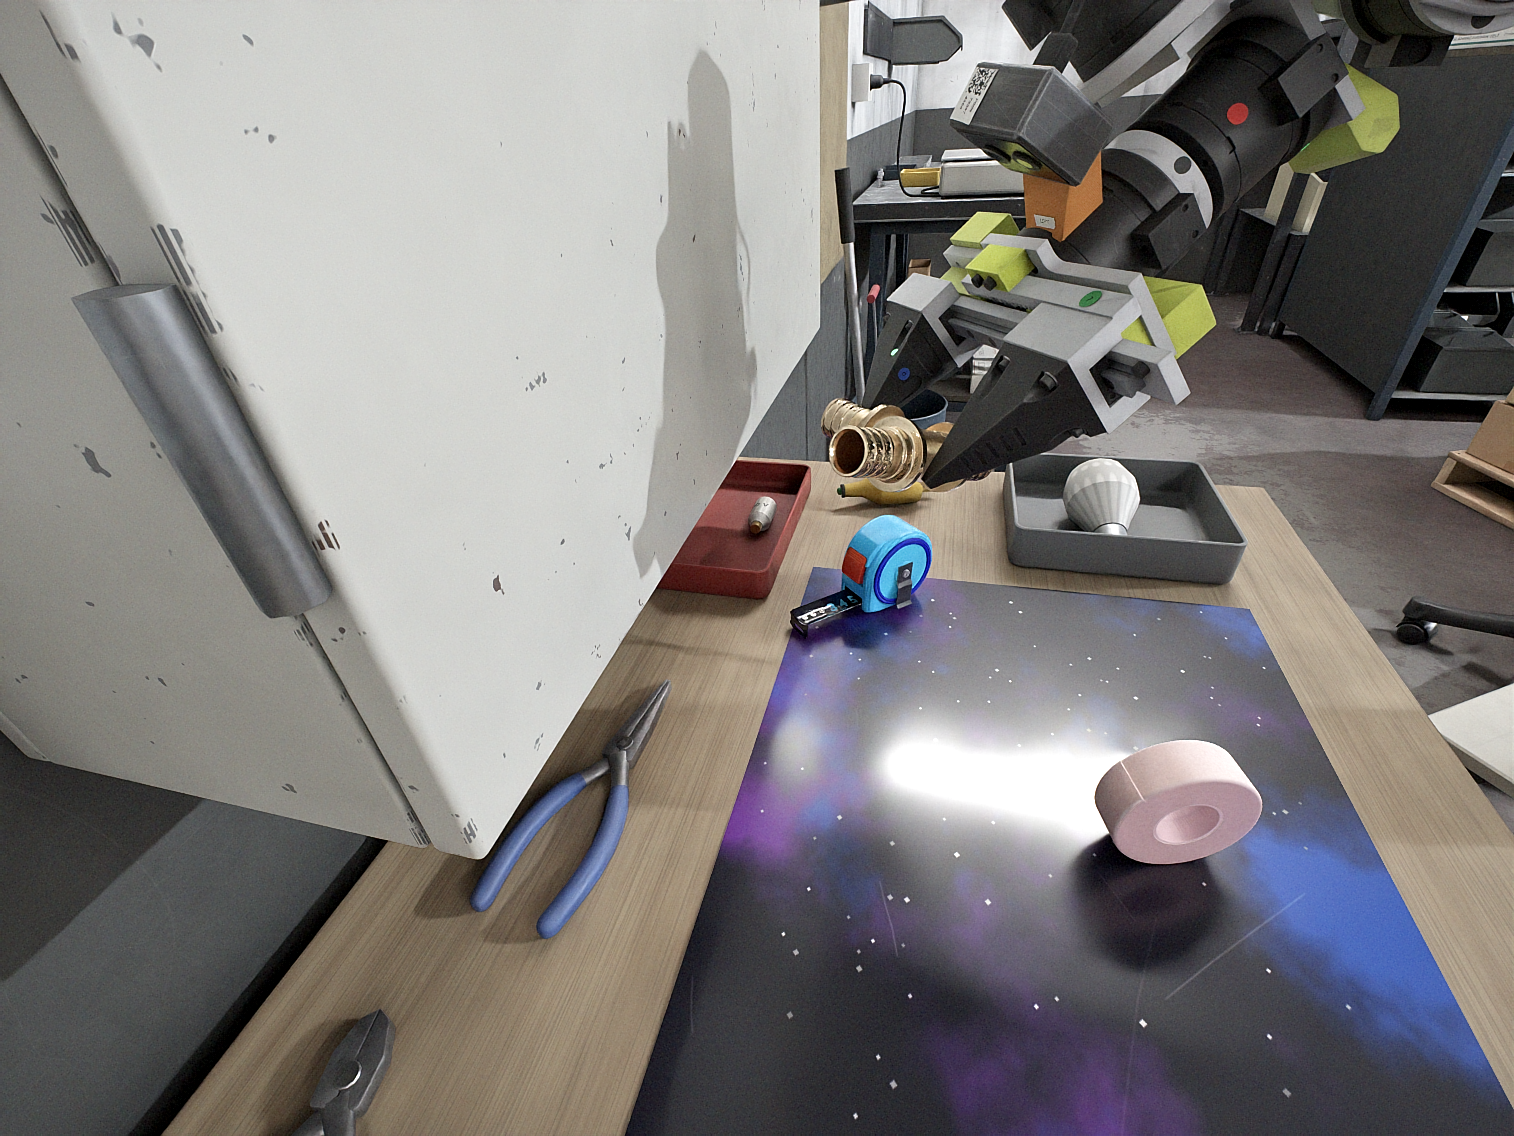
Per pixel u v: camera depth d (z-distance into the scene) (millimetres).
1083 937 325
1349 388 2754
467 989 324
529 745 215
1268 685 450
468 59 159
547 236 197
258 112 114
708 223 323
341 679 161
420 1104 287
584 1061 296
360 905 362
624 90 232
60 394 129
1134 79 290
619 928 343
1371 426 2460
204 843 310
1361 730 417
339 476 136
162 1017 300
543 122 190
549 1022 310
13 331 123
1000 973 314
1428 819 366
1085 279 267
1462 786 381
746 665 498
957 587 558
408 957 338
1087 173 271
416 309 152
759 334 431
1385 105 283
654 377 280
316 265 127
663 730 451
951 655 492
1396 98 282
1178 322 262
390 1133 279
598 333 232
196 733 197
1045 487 678
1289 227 3125
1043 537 553
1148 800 321
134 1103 292
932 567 585
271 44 114
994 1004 304
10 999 247
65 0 88
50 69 92
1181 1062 282
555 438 212
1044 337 262
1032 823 377
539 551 210
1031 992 307
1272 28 268
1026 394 261
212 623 161
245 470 120
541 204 193
